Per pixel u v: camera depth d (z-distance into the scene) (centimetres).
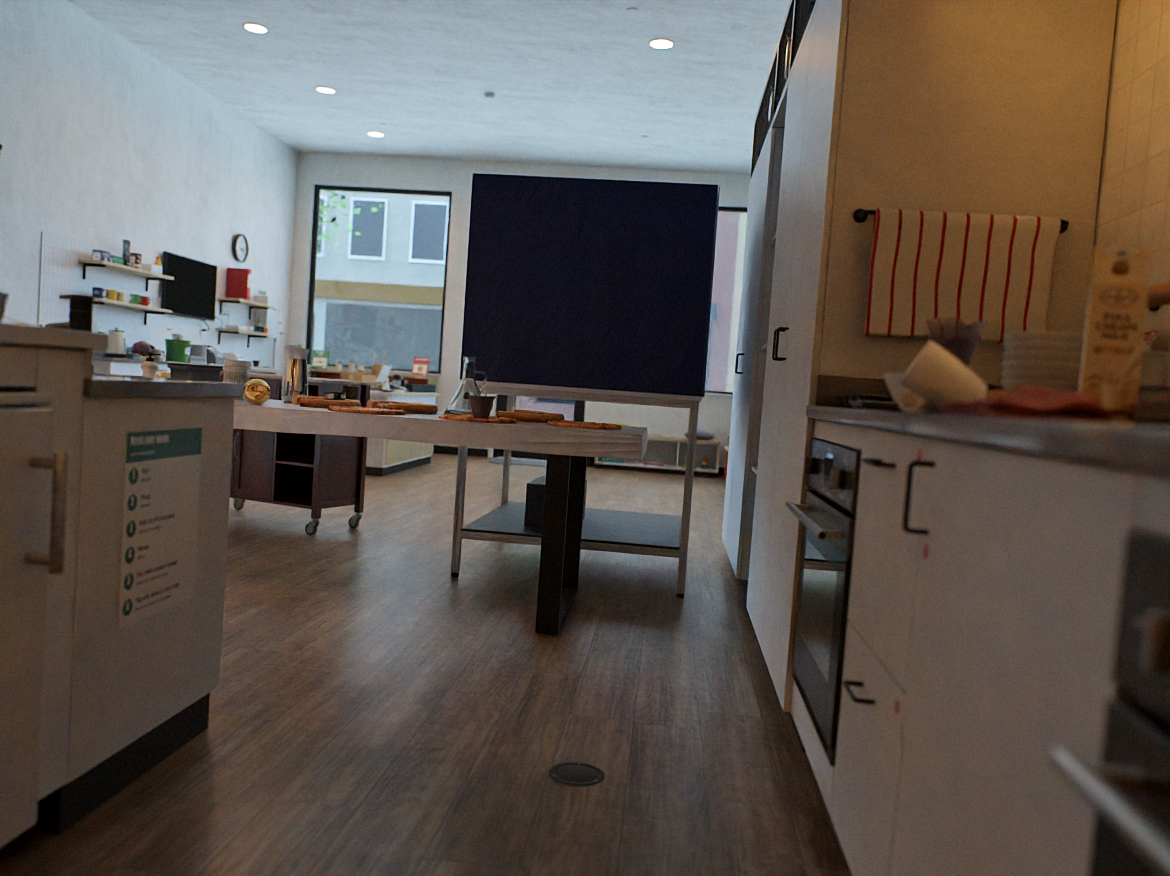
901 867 131.9
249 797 197.2
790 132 334.5
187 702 219.1
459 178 1128.5
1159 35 208.3
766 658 288.9
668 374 416.2
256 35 752.2
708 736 251.7
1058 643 86.4
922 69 234.6
